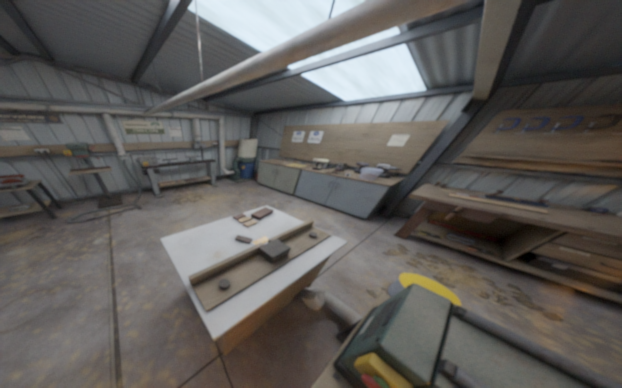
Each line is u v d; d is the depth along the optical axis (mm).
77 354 860
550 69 1196
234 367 814
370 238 1812
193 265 717
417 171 1855
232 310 536
